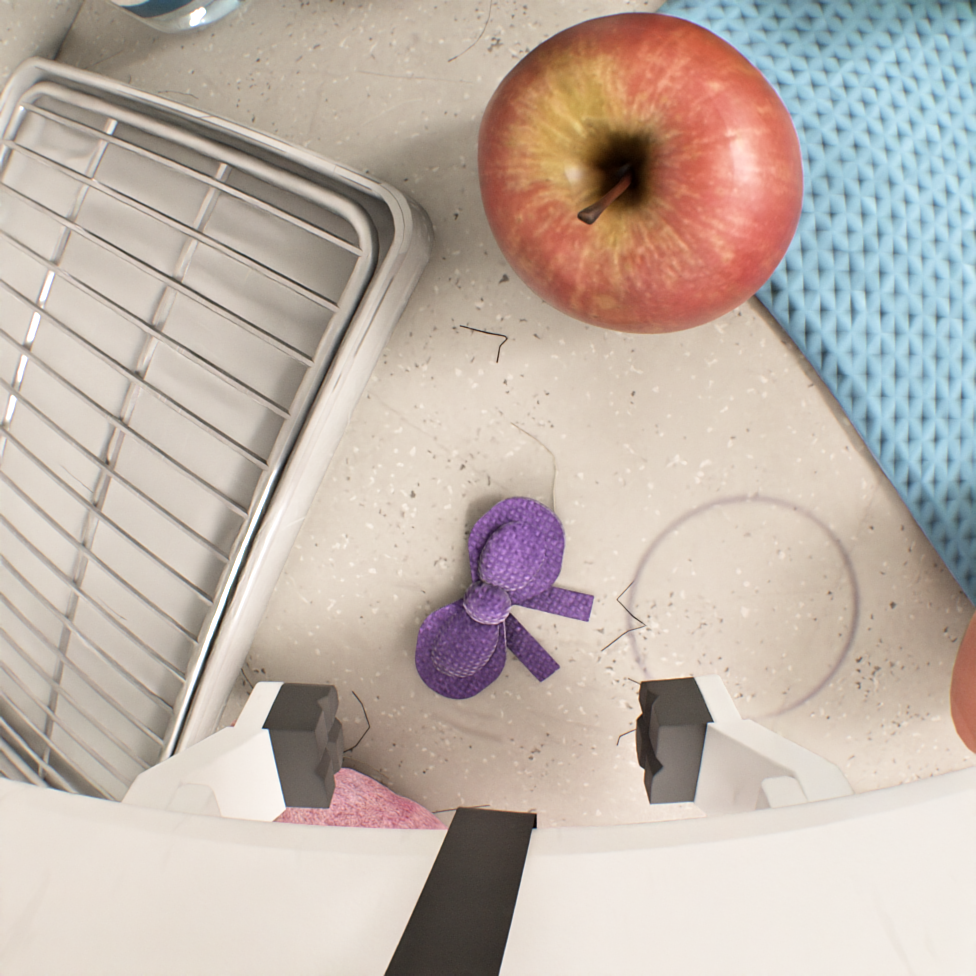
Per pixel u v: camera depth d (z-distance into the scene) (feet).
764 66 0.462
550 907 0.218
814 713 0.545
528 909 0.217
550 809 0.616
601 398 0.548
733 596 0.547
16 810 0.241
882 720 0.530
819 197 0.472
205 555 0.644
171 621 0.610
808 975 0.173
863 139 0.455
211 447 0.623
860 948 0.179
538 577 0.563
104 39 0.603
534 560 0.556
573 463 0.561
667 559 0.555
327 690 0.406
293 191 0.517
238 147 0.565
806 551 0.527
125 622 0.686
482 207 0.544
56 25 0.586
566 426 0.558
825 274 0.482
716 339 0.519
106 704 0.716
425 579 0.607
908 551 0.506
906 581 0.510
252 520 0.570
